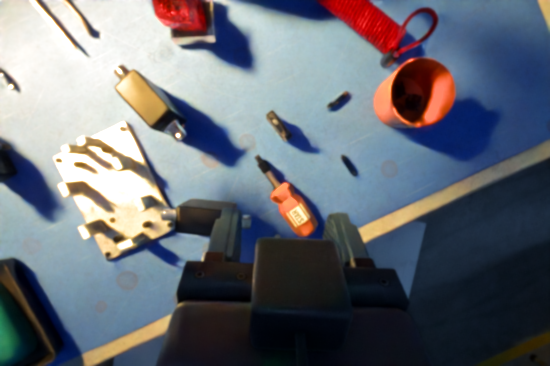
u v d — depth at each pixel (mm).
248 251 406
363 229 406
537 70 385
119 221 393
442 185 399
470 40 381
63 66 382
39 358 414
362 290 128
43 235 403
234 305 120
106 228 394
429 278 1320
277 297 97
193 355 102
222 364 100
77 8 375
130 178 388
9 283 405
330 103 381
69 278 409
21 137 390
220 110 388
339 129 391
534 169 1276
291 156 394
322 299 97
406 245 591
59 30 366
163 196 395
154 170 395
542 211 1294
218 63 382
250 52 381
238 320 114
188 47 380
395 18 378
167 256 406
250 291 126
